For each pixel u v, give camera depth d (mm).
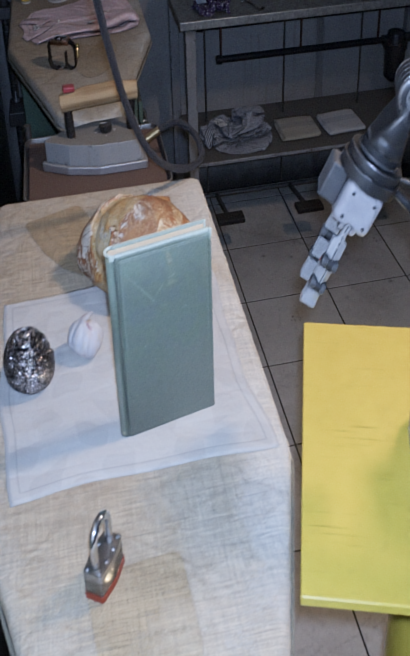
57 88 1831
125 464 941
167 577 821
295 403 2480
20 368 1010
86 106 1520
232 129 2939
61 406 1021
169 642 765
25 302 1196
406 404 1039
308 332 1160
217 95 3327
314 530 891
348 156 811
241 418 993
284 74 3078
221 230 3276
